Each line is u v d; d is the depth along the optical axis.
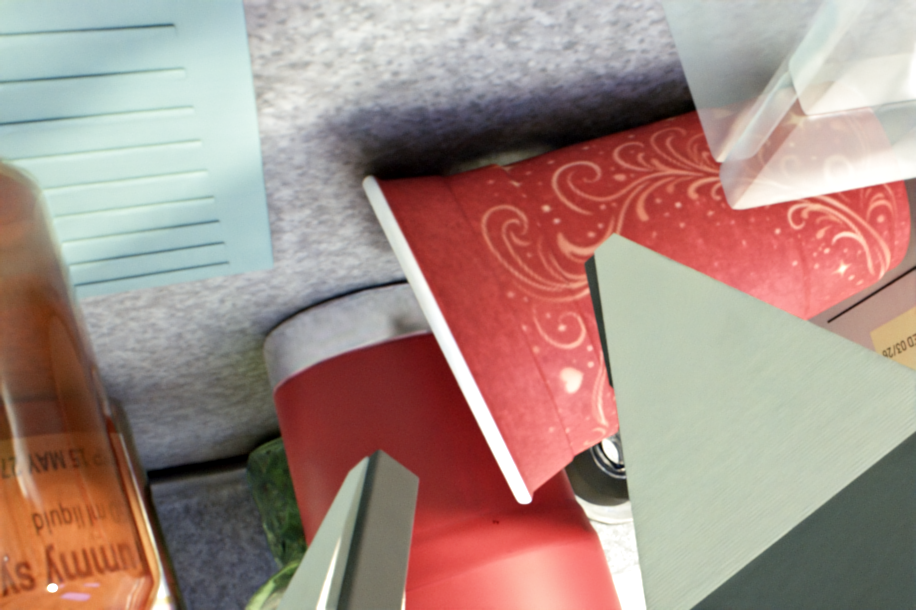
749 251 0.220
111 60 0.155
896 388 0.054
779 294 0.229
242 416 0.382
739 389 0.066
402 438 0.284
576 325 0.207
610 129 0.240
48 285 0.222
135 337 0.273
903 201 0.235
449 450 0.287
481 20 0.180
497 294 0.200
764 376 0.065
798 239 0.225
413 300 0.293
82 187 0.187
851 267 0.237
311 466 0.290
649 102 0.233
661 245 0.213
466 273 0.199
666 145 0.220
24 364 0.267
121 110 0.168
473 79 0.199
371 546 0.106
